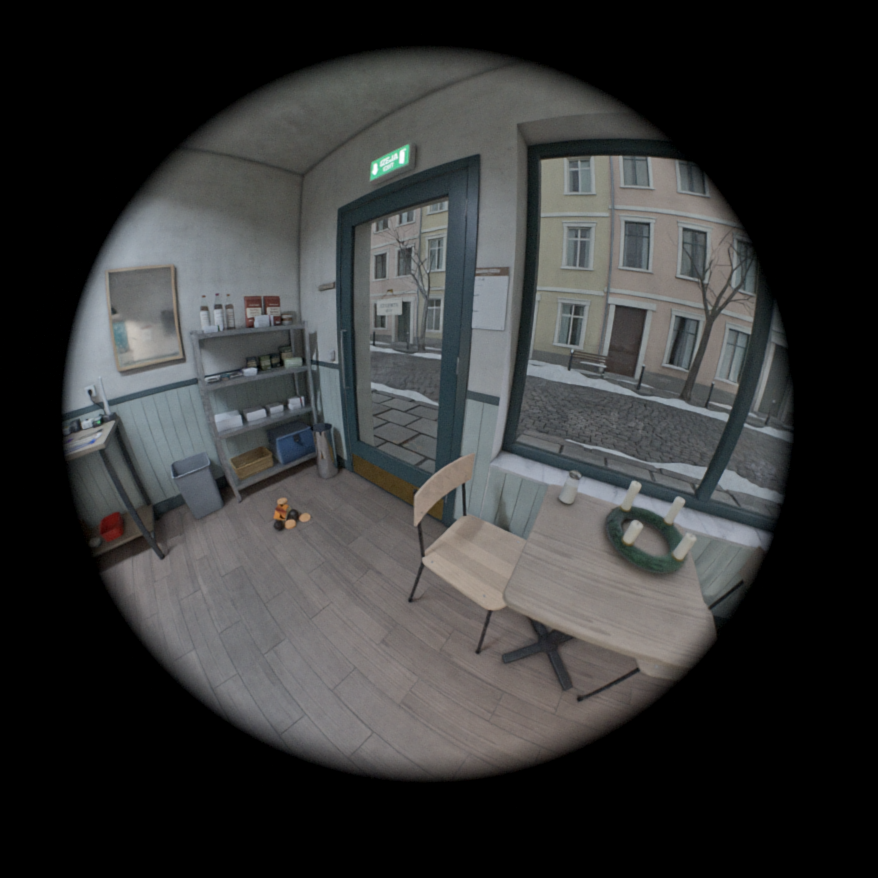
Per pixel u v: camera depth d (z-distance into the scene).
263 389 1.982
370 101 0.851
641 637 0.351
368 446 1.968
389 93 0.797
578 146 0.707
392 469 1.852
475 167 0.872
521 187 0.864
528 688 0.680
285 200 1.581
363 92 0.771
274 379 2.052
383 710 0.610
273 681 0.631
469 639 0.928
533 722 0.537
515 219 0.882
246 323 1.608
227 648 0.697
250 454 1.941
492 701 0.646
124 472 1.075
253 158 1.178
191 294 1.280
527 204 0.963
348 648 0.852
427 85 0.742
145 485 1.220
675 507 0.603
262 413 1.801
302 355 2.234
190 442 1.513
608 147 0.633
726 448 0.704
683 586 0.437
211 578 1.016
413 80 0.704
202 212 1.112
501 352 1.118
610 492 1.048
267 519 1.560
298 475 2.117
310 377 2.016
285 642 0.816
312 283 1.860
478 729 0.540
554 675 0.714
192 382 1.450
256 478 1.774
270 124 0.877
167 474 1.372
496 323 1.083
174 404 1.363
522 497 1.251
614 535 0.634
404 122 0.960
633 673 0.439
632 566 0.550
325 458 2.044
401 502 1.895
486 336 1.139
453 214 1.029
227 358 1.651
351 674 0.740
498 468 1.295
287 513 1.602
